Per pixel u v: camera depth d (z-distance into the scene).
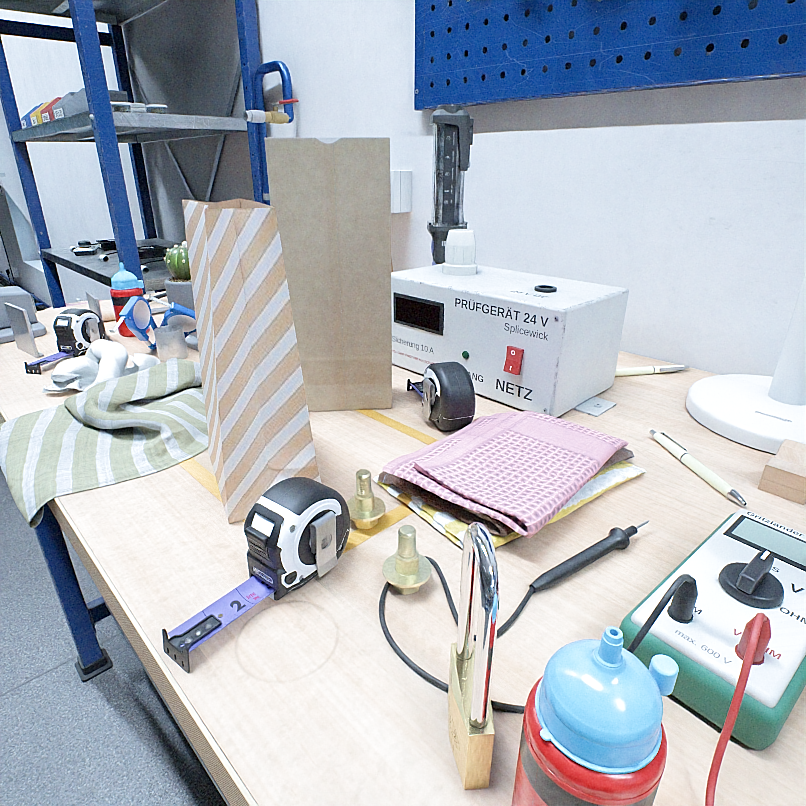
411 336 0.724
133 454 0.521
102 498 0.464
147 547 0.404
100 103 1.073
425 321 0.694
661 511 0.444
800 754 0.257
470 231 0.701
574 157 0.803
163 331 0.803
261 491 0.445
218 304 0.372
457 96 0.897
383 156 0.518
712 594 0.309
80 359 0.692
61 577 1.186
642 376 0.730
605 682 0.177
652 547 0.402
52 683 1.281
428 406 0.578
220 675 0.302
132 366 0.732
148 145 1.888
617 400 0.656
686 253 0.729
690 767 0.253
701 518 0.435
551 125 0.815
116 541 0.411
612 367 0.670
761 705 0.250
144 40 1.691
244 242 0.384
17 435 0.556
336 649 0.318
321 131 1.200
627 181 0.758
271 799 0.241
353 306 0.577
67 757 1.116
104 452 0.526
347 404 0.627
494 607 0.204
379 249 0.554
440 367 0.568
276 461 0.448
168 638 0.326
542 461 0.459
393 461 0.453
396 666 0.307
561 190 0.833
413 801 0.241
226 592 0.361
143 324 0.802
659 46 0.663
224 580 0.372
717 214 0.688
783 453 0.491
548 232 0.870
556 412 0.598
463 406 0.556
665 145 0.709
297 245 0.546
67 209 2.872
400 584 0.347
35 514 0.487
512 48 0.803
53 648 1.376
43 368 0.768
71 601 1.218
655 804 0.238
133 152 1.895
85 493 0.472
